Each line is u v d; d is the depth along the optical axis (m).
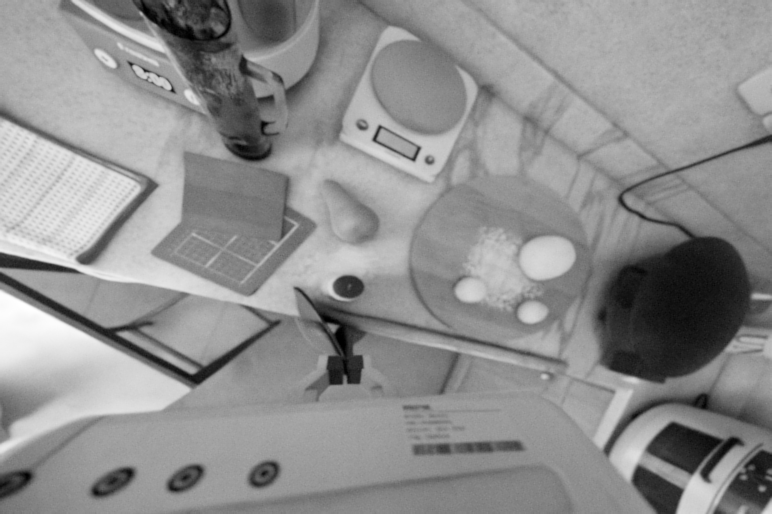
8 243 0.262
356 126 0.324
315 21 0.261
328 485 0.068
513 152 0.428
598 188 0.502
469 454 0.081
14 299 0.291
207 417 0.085
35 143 0.251
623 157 0.450
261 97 0.307
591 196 0.500
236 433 0.080
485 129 0.405
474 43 0.333
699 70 0.308
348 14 0.320
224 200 0.307
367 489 0.070
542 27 0.306
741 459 0.482
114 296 0.981
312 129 0.330
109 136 0.272
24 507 0.057
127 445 0.073
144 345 1.040
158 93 0.268
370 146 0.334
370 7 0.323
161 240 0.299
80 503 0.059
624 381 0.646
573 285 0.507
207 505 0.061
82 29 0.217
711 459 0.482
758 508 0.431
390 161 0.357
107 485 0.062
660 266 0.452
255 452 0.075
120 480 0.064
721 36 0.274
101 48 0.230
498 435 0.089
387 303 0.405
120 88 0.268
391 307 0.409
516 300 0.467
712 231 0.591
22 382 0.305
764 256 0.637
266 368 1.207
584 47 0.315
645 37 0.291
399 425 0.089
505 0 0.290
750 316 0.791
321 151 0.337
